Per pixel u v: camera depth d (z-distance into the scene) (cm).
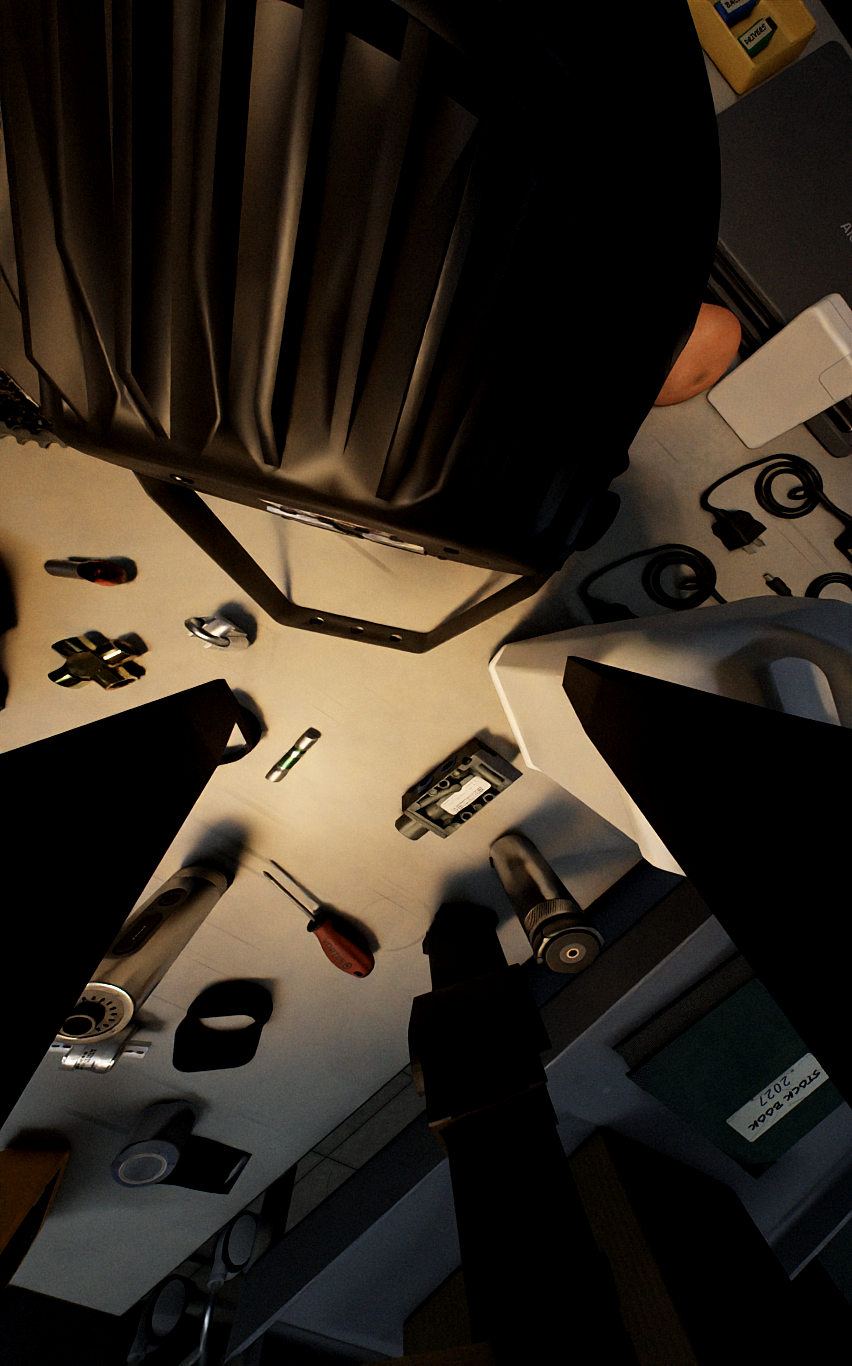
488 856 32.1
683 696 5.0
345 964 28.1
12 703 25.4
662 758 5.2
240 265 5.7
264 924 29.4
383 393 6.7
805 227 29.0
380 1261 29.0
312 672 28.5
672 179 6.3
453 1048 19.6
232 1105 30.1
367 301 5.6
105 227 5.7
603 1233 26.7
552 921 21.6
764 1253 30.1
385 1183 27.9
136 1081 28.7
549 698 19.5
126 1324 105.5
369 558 28.5
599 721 6.6
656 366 9.3
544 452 8.3
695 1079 30.0
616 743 6.2
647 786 5.6
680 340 9.5
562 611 31.5
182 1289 105.0
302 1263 27.0
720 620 11.5
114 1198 29.1
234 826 28.4
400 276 5.9
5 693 25.3
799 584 35.2
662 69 5.4
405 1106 114.7
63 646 23.8
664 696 5.1
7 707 25.3
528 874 26.1
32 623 25.2
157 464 8.4
